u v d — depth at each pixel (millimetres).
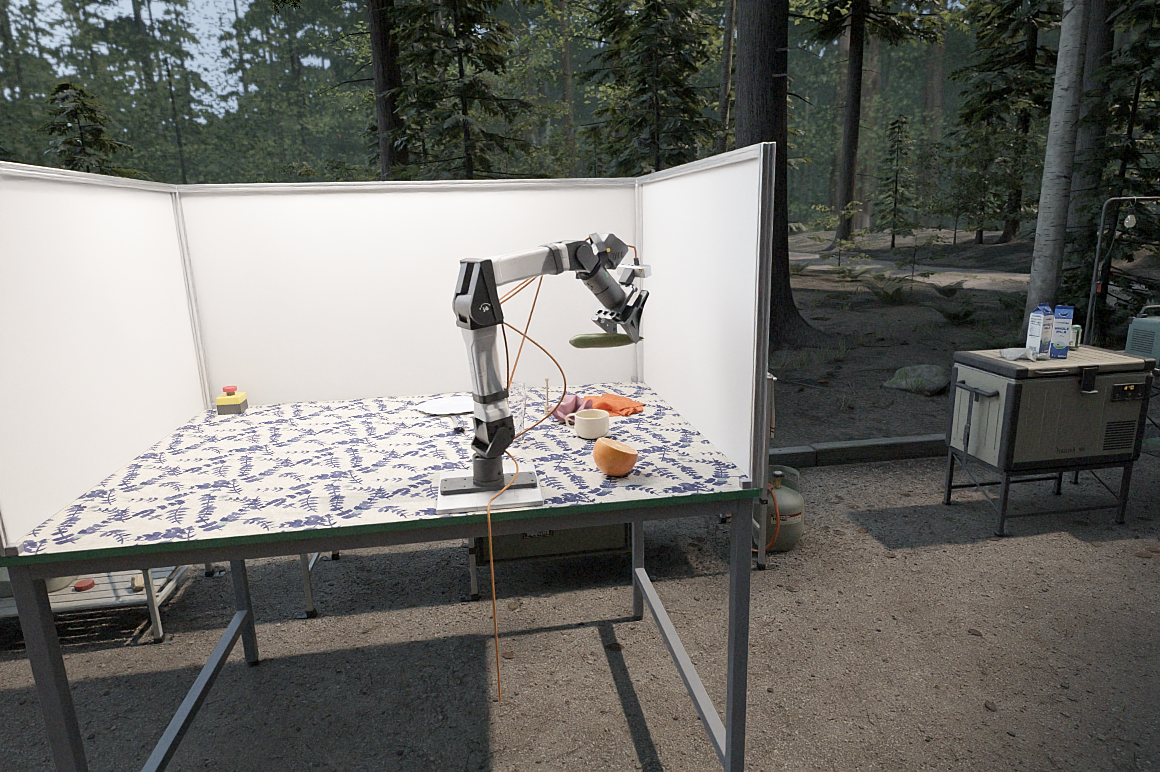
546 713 2083
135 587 2490
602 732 2000
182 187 2003
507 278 1347
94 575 2635
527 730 2015
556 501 1375
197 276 2078
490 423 1377
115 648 2464
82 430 1485
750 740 1955
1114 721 1992
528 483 1415
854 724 2006
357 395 2237
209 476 1564
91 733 2048
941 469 3975
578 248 1414
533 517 1346
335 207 2098
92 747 1992
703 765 1870
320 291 2146
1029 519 3304
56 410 1399
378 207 2119
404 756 1924
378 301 2182
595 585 2807
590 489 1432
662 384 2125
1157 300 6420
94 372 1546
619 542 2775
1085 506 3193
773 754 1902
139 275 1782
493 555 2699
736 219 1453
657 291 2115
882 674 2220
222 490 1478
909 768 1842
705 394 1724
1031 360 3080
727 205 1498
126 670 2338
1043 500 3516
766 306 1327
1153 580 2737
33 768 1919
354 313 2178
